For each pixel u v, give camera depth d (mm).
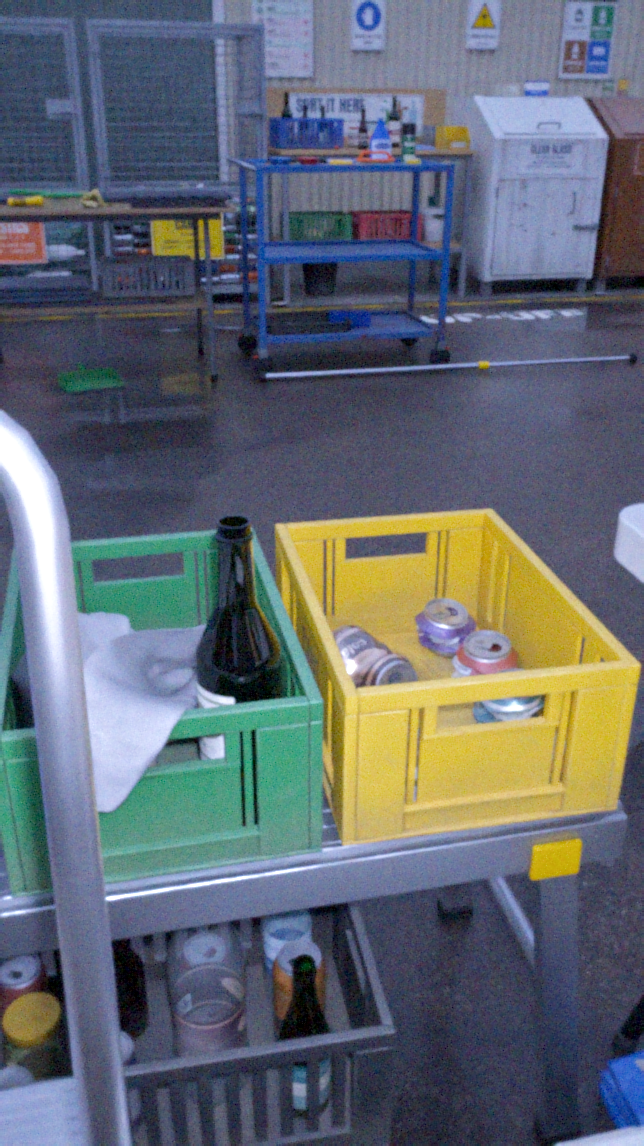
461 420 3791
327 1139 1118
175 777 820
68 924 458
